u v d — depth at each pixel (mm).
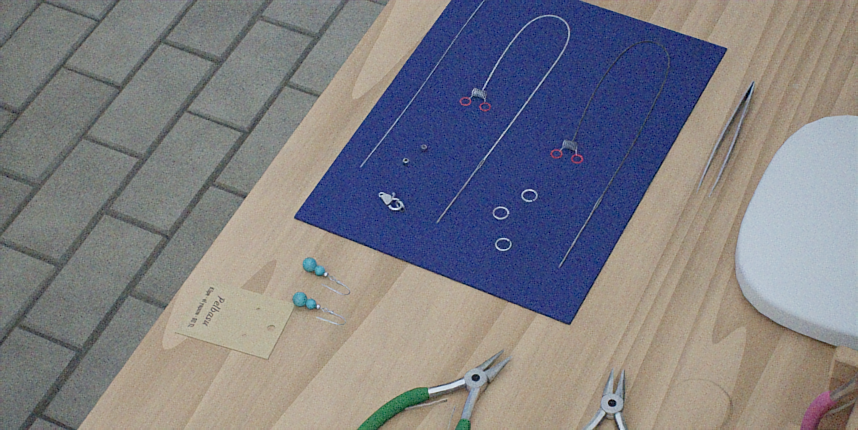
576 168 1331
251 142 2396
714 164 1334
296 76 2476
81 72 2497
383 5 2572
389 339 1236
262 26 2543
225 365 1225
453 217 1302
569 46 1414
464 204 1310
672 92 1379
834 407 1118
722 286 1259
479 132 1356
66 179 2361
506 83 1390
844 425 1126
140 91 2463
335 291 1256
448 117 1367
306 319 1249
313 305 1249
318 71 2481
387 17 1445
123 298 2236
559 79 1391
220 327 1245
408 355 1227
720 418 1188
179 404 1205
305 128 1367
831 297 1215
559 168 1331
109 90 2466
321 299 1260
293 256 1286
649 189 1319
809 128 1322
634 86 1384
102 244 2287
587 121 1361
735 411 1191
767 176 1293
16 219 2317
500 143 1349
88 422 1197
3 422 2113
